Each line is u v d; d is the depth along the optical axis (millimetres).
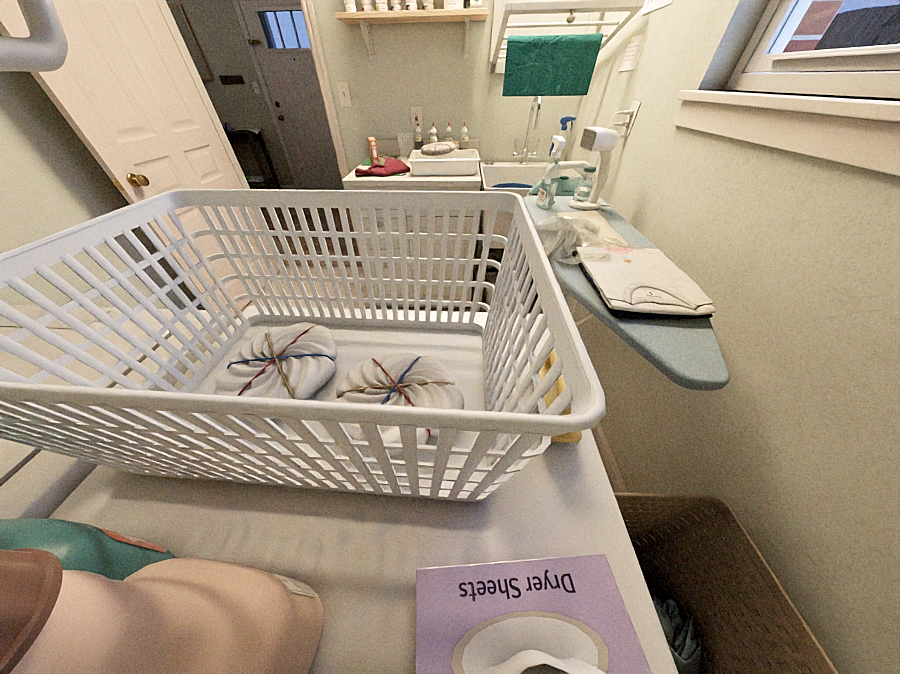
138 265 384
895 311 440
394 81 1627
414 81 1621
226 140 1967
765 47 716
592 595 219
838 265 508
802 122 557
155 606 144
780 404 591
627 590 273
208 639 164
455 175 1491
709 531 674
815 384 535
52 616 113
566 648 198
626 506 699
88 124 1210
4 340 274
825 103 511
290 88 3536
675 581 764
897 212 441
